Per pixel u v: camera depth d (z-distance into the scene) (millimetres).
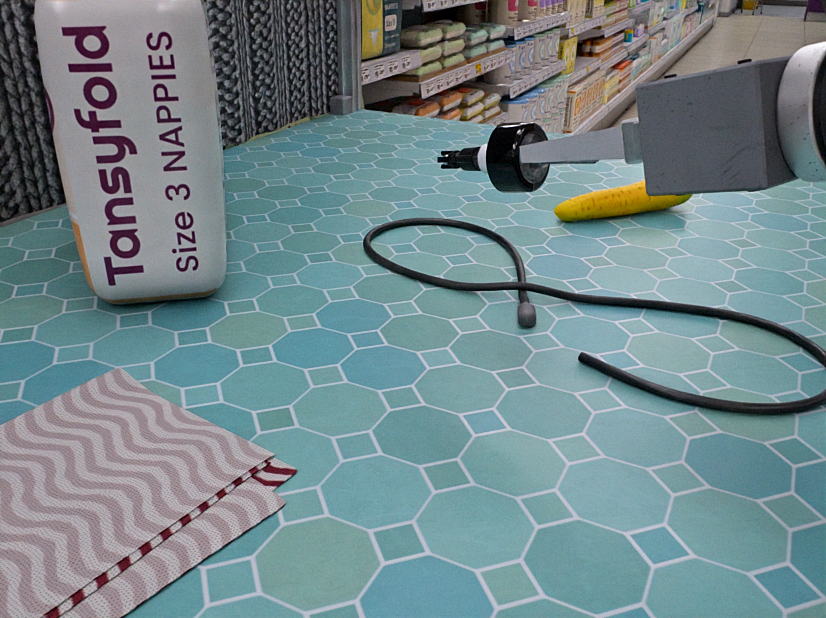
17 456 423
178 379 507
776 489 414
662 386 494
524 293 618
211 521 382
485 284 629
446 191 887
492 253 716
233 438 444
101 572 348
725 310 597
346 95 1273
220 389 497
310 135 1123
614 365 532
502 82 3144
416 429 460
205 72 537
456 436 454
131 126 529
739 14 12696
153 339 556
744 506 402
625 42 5546
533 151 468
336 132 1142
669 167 372
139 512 384
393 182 916
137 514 383
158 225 565
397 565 360
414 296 629
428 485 413
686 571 360
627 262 701
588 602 342
